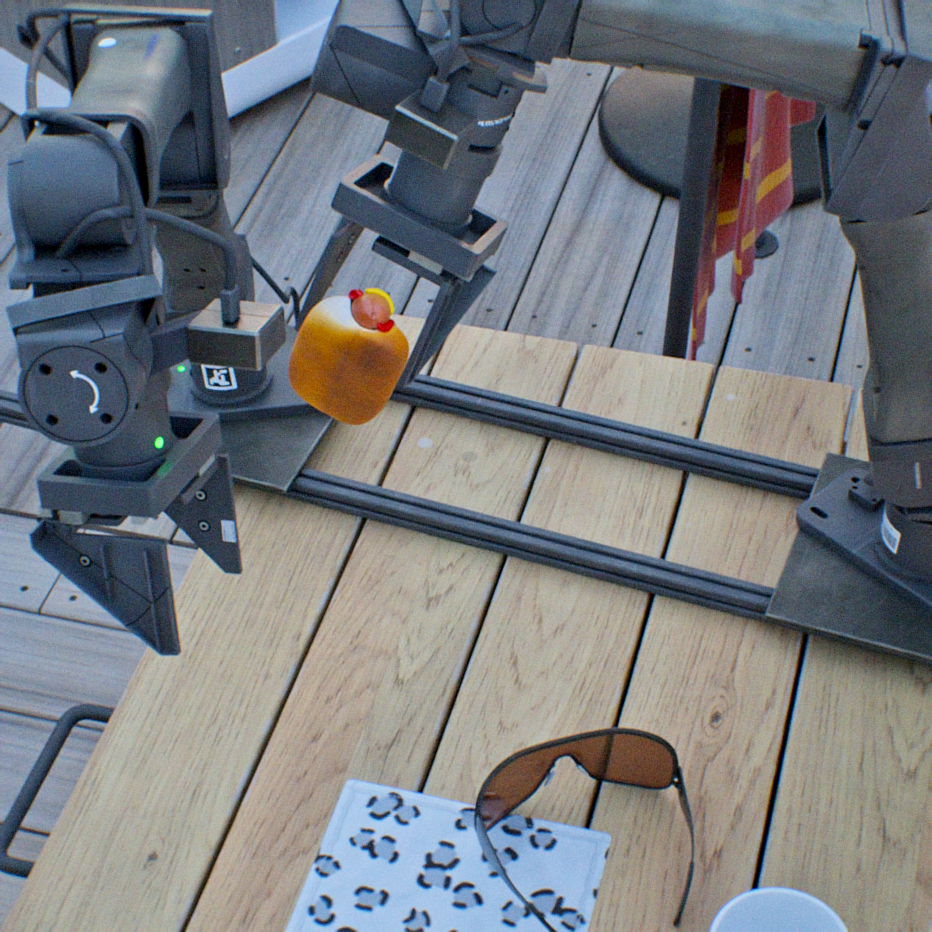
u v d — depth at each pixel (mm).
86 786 1386
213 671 1460
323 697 1439
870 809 1355
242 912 1307
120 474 1112
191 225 1045
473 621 1490
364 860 1334
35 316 1007
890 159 1195
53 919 1307
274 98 3109
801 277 2747
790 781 1374
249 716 1428
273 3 2925
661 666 1453
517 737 1408
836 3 1179
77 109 1083
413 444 1634
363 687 1445
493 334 1735
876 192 1212
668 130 2939
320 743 1409
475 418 1651
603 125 2978
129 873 1332
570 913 1299
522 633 1480
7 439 2544
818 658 1455
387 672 1455
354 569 1532
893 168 1200
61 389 1016
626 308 2744
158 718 1429
